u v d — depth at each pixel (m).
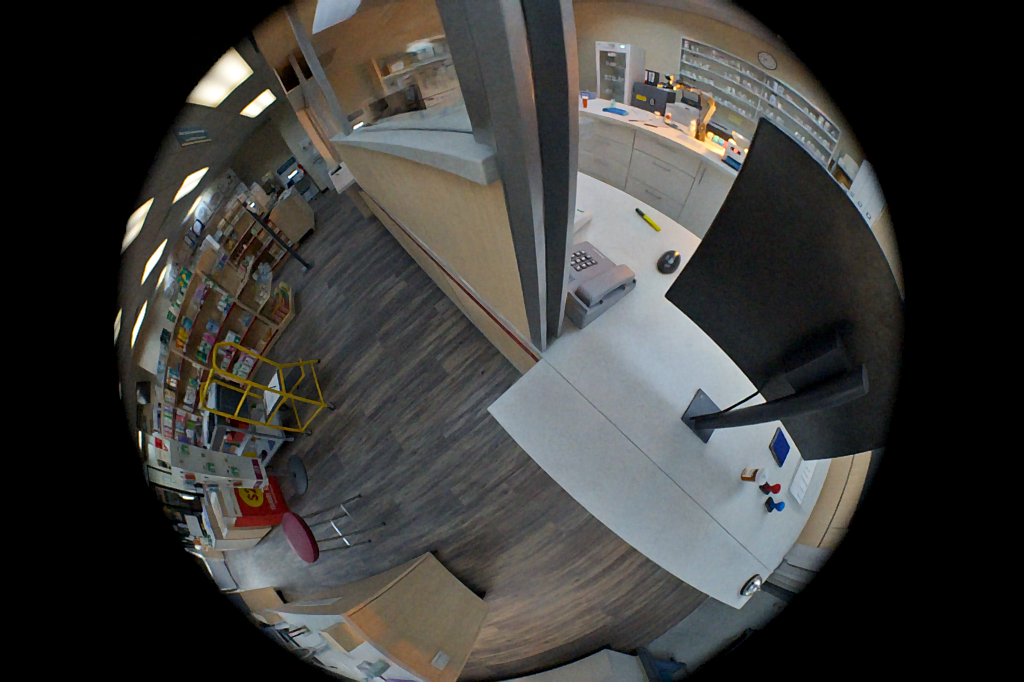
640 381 0.435
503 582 0.810
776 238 0.112
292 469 1.208
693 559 0.211
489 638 0.510
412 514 1.077
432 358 1.532
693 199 1.191
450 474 1.187
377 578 0.632
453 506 1.092
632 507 0.324
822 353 0.081
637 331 0.482
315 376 1.479
